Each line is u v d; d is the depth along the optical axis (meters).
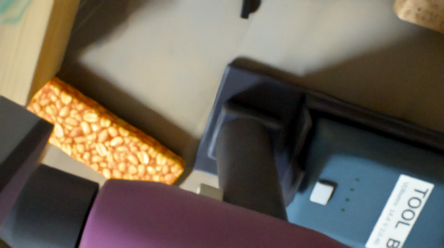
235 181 0.351
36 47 0.368
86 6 0.430
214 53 0.438
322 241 0.289
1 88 0.380
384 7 0.419
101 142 0.453
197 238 0.271
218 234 0.275
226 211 0.286
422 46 0.428
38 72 0.383
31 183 0.275
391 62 0.434
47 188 0.276
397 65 0.435
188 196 0.287
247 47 0.435
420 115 0.448
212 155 0.437
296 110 0.443
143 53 0.441
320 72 0.440
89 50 0.442
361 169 0.395
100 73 0.449
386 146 0.411
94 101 0.453
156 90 0.452
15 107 0.068
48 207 0.272
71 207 0.275
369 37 0.428
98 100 0.457
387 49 0.431
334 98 0.441
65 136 0.452
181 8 0.427
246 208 0.321
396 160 0.397
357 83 0.441
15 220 0.271
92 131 0.449
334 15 0.423
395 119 0.444
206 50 0.438
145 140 0.453
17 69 0.374
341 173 0.397
